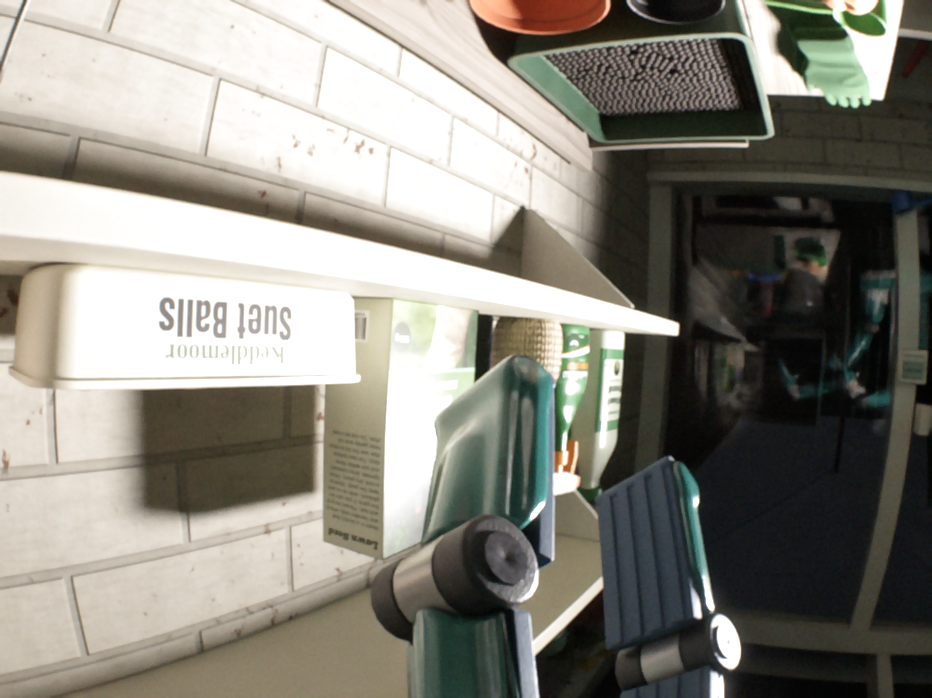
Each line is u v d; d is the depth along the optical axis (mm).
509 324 619
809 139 1263
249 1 405
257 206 452
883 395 4354
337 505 432
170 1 339
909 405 1152
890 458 1174
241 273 261
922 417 1065
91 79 299
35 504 291
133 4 311
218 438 435
